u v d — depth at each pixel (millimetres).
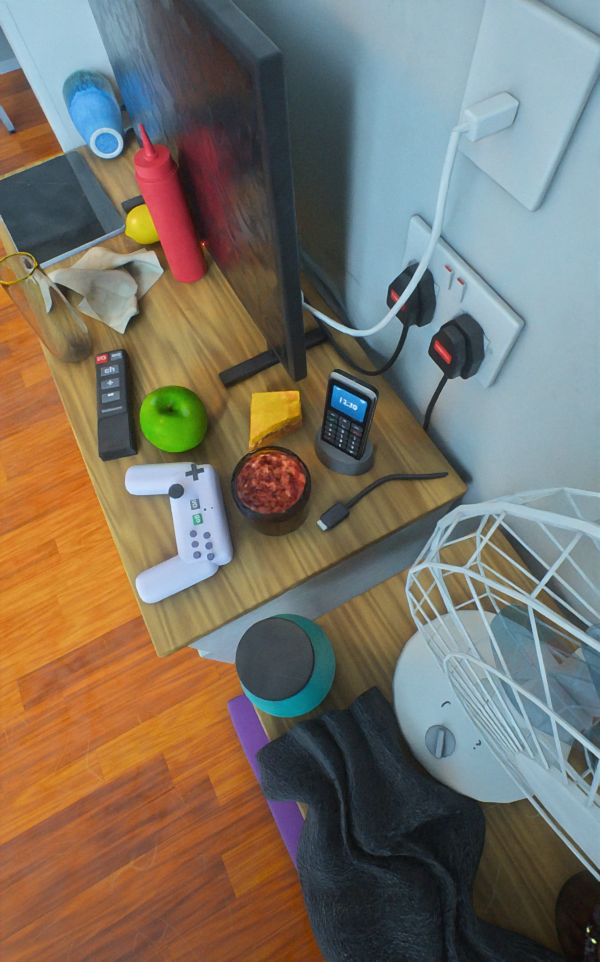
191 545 504
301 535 533
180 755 904
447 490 543
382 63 374
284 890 809
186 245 650
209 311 681
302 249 708
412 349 547
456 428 539
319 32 429
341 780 400
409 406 626
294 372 553
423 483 549
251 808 861
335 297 680
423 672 443
